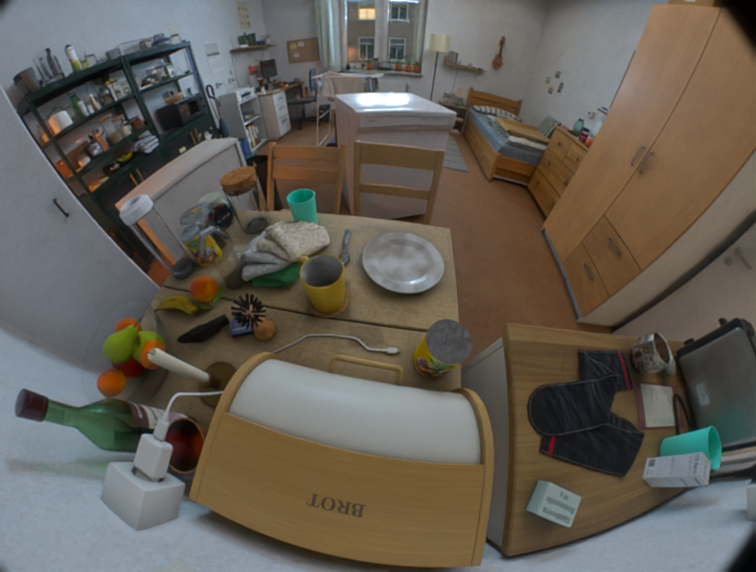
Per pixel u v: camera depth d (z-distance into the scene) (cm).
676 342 27.7
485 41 204.9
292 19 212.5
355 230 61.8
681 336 59.4
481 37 201.6
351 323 45.8
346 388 28.9
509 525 17.1
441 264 52.3
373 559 14.0
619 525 12.8
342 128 134.1
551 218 158.9
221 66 188.2
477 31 195.7
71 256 44.2
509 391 28.2
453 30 204.0
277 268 47.7
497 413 30.8
